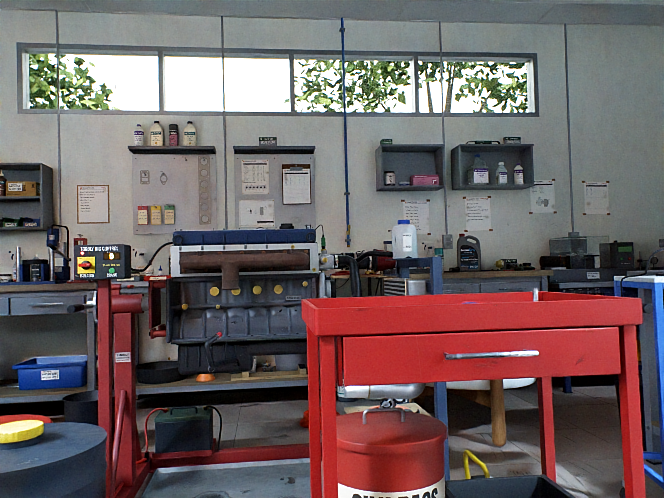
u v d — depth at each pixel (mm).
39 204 4261
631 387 1272
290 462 2724
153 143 4312
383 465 1270
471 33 4726
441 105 4655
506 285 4067
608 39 4862
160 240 4367
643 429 2807
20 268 3690
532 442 2973
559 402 3816
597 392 4089
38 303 3620
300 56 4599
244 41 4506
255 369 4070
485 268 4655
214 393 4360
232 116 4471
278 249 2376
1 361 4202
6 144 4270
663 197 4859
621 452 2794
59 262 4277
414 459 1280
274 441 3096
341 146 4560
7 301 3637
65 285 3650
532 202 4723
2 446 1243
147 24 4426
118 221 4338
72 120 4331
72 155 4320
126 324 2354
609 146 4823
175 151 4405
